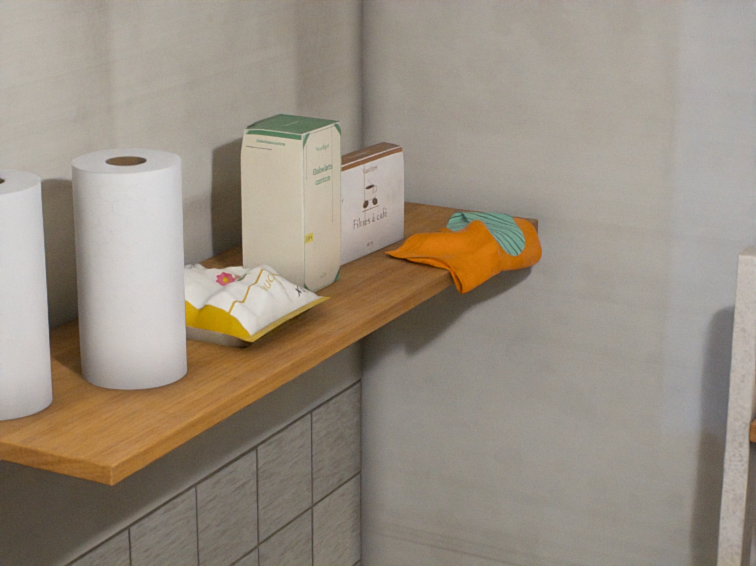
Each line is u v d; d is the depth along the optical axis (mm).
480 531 2738
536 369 2618
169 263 1838
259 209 2156
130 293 1824
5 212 1713
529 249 2432
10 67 1919
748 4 2326
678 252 2465
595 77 2454
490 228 2418
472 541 2750
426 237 2358
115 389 1856
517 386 2640
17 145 1948
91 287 1834
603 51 2438
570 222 2530
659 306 2500
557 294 2569
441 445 2730
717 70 2370
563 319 2576
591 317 2554
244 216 2170
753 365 2083
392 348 2725
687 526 2569
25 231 1734
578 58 2458
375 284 2209
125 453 1692
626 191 2477
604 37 2432
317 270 2174
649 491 2583
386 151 2331
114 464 1669
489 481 2707
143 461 1710
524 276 2587
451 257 2300
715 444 2514
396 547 2820
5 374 1758
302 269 2147
